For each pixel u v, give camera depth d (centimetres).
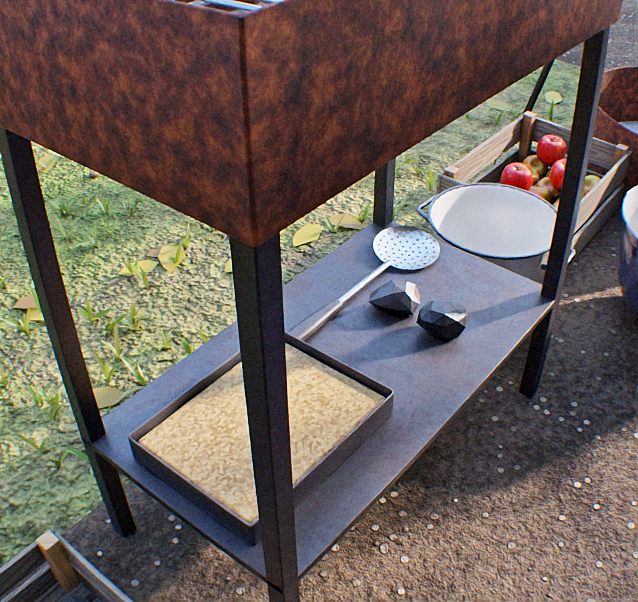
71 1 47.3
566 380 129.8
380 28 48.6
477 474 114.5
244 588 99.5
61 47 50.8
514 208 142.8
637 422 121.5
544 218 138.0
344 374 98.4
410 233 125.5
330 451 86.4
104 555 103.1
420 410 96.5
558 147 167.4
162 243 163.3
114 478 98.4
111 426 94.6
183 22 41.4
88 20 47.1
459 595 98.0
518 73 68.4
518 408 125.0
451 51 57.0
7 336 140.0
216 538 81.7
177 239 164.4
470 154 160.5
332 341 106.9
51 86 54.2
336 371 98.0
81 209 175.0
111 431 93.9
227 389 95.5
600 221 162.6
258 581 100.4
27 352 136.5
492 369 102.1
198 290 150.5
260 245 49.8
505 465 115.6
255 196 45.7
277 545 71.2
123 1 43.8
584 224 166.9
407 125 56.3
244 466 85.9
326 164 50.2
